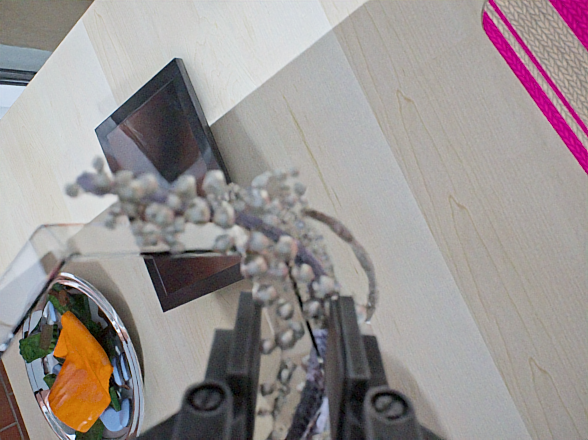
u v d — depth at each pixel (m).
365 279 0.477
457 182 0.416
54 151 0.740
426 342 0.451
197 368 0.628
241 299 0.152
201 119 0.538
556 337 0.389
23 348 0.806
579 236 0.371
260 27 0.505
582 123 0.358
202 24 0.547
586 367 0.381
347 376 0.126
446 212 0.424
